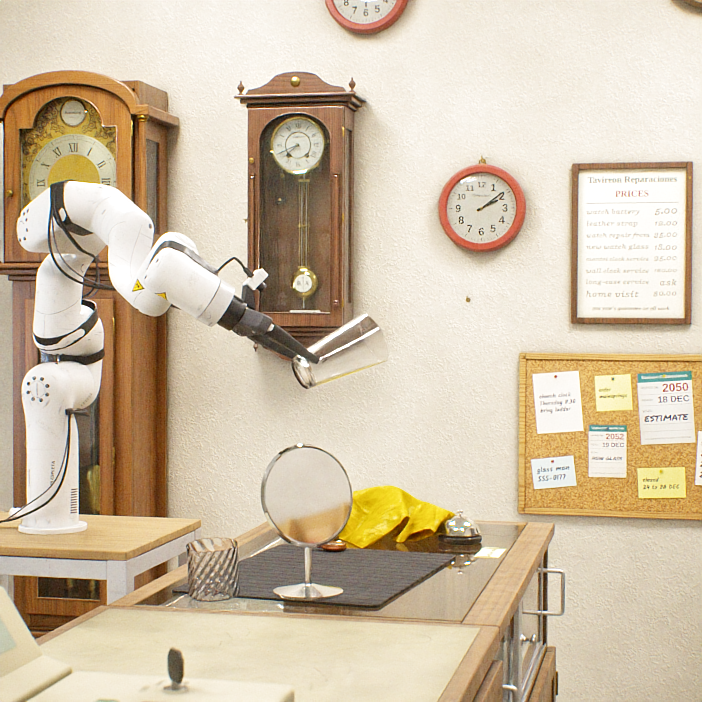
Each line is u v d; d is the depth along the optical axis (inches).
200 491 169.76
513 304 161.04
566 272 159.65
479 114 161.24
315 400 166.37
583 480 159.45
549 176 159.74
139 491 164.02
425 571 96.42
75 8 171.39
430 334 163.19
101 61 170.87
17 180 162.35
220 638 77.44
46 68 172.42
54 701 44.98
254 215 161.35
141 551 98.86
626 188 157.78
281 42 165.99
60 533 103.44
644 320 157.33
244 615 83.53
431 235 162.83
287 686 46.92
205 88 168.15
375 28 161.97
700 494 156.73
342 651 74.63
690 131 156.28
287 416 167.16
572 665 160.79
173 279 88.05
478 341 162.02
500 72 160.59
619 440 158.38
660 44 156.70
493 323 161.59
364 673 70.15
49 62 172.32
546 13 159.28
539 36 159.53
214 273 90.82
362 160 164.32
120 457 161.72
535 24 159.58
